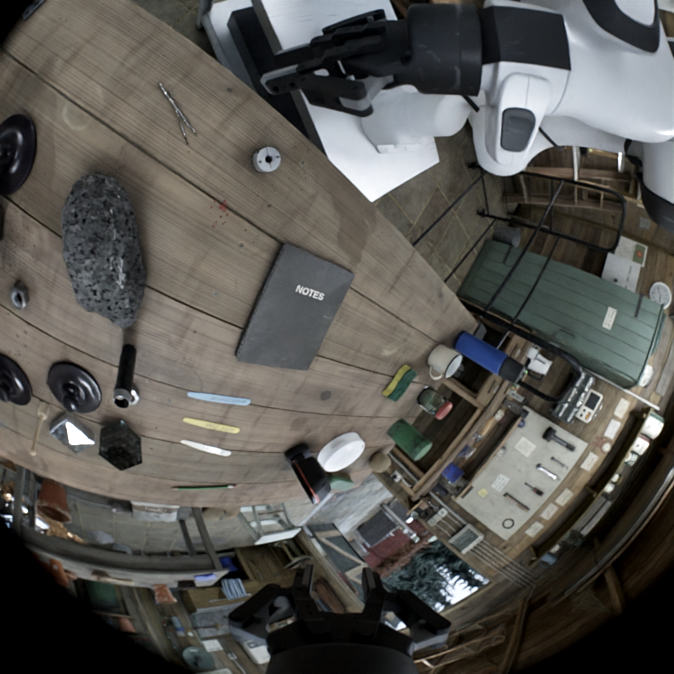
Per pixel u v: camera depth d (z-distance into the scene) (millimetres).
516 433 1738
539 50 85
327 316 464
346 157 588
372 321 561
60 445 185
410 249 554
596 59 72
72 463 200
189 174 264
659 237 1301
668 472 446
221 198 302
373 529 4209
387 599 86
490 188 2184
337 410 604
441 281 673
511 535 1226
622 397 1250
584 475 1161
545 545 962
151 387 307
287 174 345
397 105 484
